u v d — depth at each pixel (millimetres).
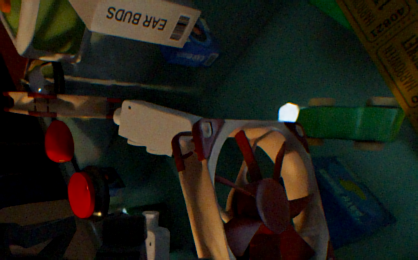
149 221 404
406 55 202
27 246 182
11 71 720
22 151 2743
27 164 2702
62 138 528
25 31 411
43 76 527
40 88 535
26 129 2864
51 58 454
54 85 534
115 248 142
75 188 513
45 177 2056
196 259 126
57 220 215
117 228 149
